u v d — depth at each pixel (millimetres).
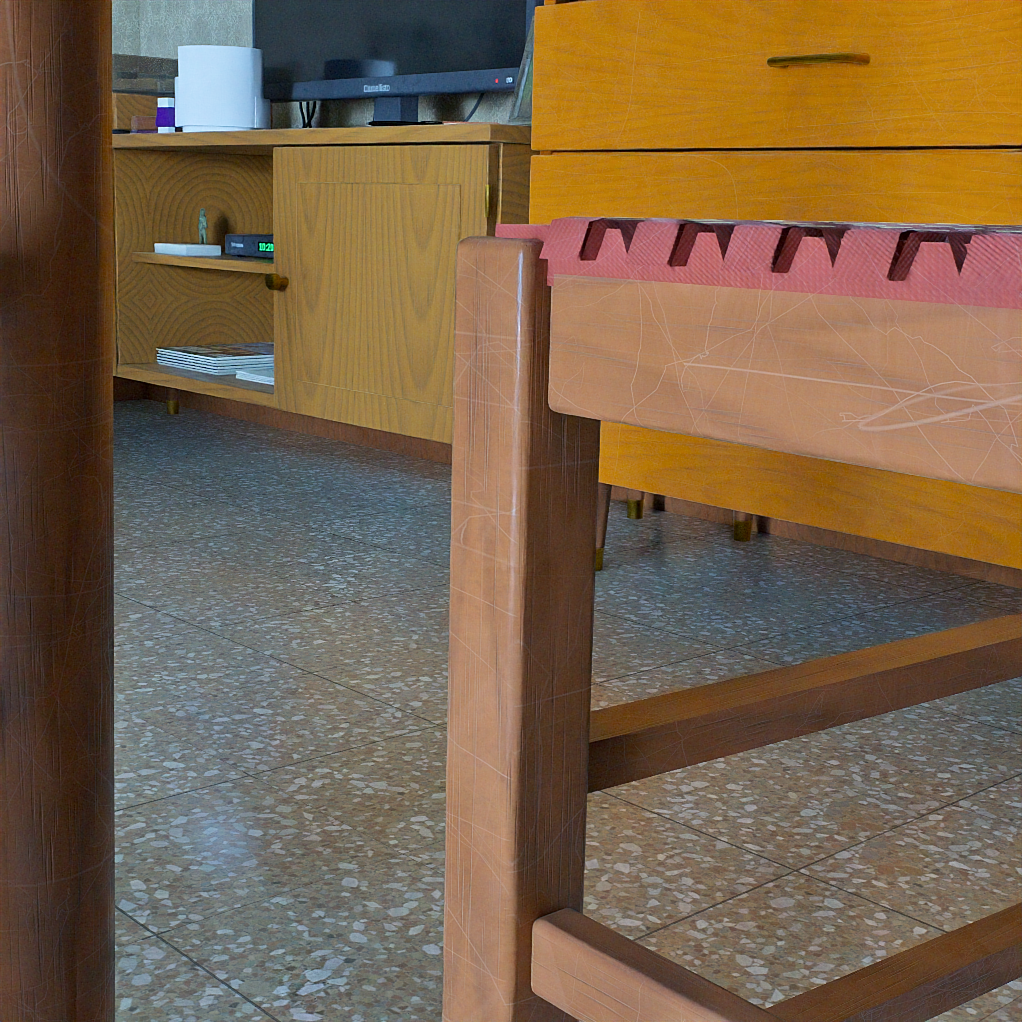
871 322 336
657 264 374
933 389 326
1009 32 1424
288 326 2333
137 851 1119
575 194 1858
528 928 451
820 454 351
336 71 2568
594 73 1813
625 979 421
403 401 2147
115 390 3507
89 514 519
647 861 1124
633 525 2300
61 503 509
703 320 374
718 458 1739
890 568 2066
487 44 2292
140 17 3410
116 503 2365
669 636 1713
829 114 1579
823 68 1578
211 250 2699
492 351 423
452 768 457
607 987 427
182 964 957
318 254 2251
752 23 1637
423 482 2606
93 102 495
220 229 2868
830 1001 575
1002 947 621
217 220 2860
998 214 1453
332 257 2226
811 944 1004
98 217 505
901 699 550
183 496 2433
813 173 1602
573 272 407
